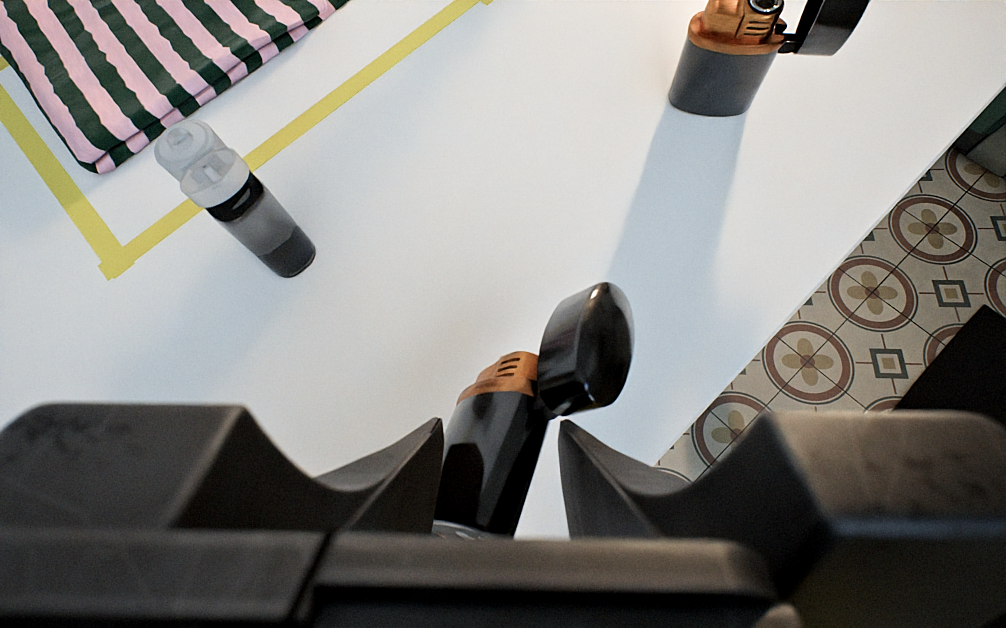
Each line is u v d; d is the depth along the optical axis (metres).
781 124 0.263
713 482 0.052
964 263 1.011
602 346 0.141
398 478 0.096
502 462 0.140
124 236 0.274
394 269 0.253
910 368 0.949
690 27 0.233
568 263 0.246
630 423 0.217
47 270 0.271
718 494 0.051
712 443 0.932
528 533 0.205
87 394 0.243
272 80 0.306
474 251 0.253
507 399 0.153
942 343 0.960
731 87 0.248
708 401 0.217
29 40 0.320
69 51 0.319
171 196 0.281
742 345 0.224
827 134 0.259
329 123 0.290
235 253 0.264
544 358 0.148
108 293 0.262
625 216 0.252
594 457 0.107
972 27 0.275
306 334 0.244
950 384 0.929
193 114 0.301
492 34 0.303
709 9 0.223
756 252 0.239
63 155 0.299
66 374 0.248
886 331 0.977
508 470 0.139
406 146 0.279
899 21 0.280
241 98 0.303
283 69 0.308
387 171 0.274
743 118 0.267
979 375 0.930
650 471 0.095
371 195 0.270
